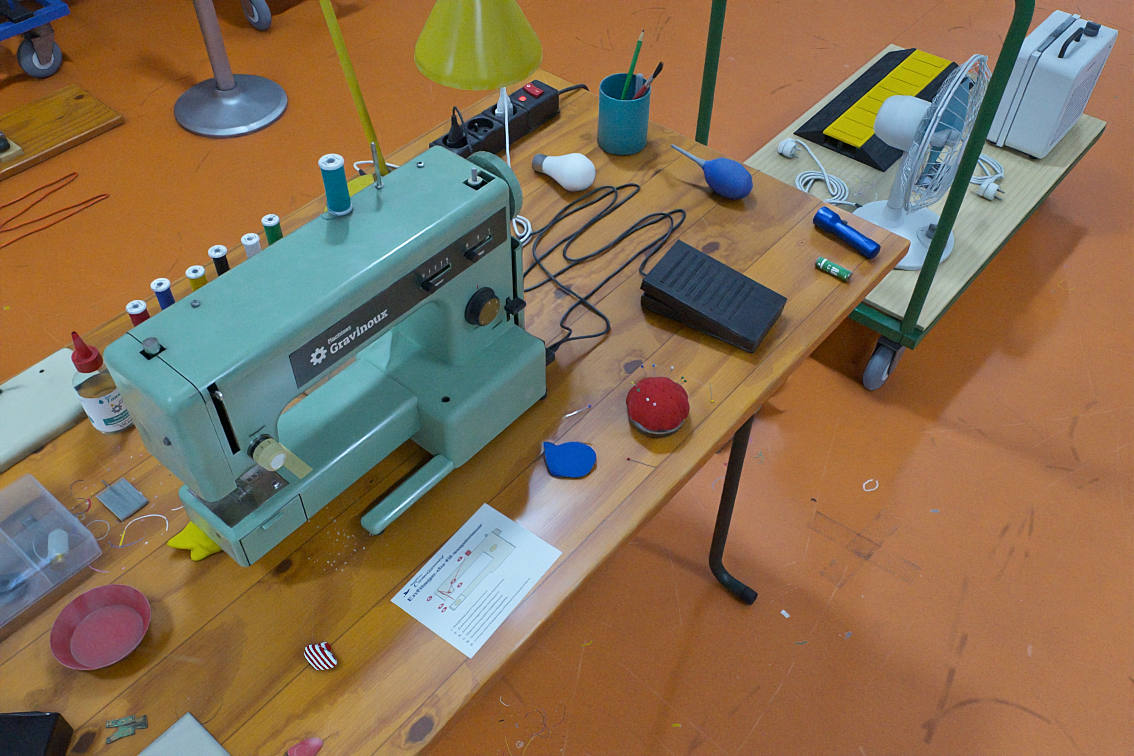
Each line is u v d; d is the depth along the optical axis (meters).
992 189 2.314
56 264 2.490
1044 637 1.827
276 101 2.947
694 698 1.741
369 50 3.191
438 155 1.033
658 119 2.943
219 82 2.881
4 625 0.990
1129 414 2.186
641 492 1.102
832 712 1.727
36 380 1.185
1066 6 3.399
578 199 1.448
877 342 2.154
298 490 0.991
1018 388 2.235
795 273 1.348
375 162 0.973
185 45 3.197
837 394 2.219
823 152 2.464
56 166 2.761
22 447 1.123
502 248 1.052
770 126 2.922
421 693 0.944
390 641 0.980
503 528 1.068
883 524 1.988
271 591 1.016
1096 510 2.016
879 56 2.768
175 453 0.868
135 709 0.933
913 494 2.037
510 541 1.057
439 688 0.947
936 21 3.333
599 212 1.434
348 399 1.068
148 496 1.094
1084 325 2.371
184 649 0.973
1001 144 2.457
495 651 0.973
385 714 0.930
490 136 1.495
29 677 0.954
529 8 3.382
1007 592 1.888
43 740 0.874
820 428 2.153
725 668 1.779
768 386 1.211
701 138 2.121
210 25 2.756
